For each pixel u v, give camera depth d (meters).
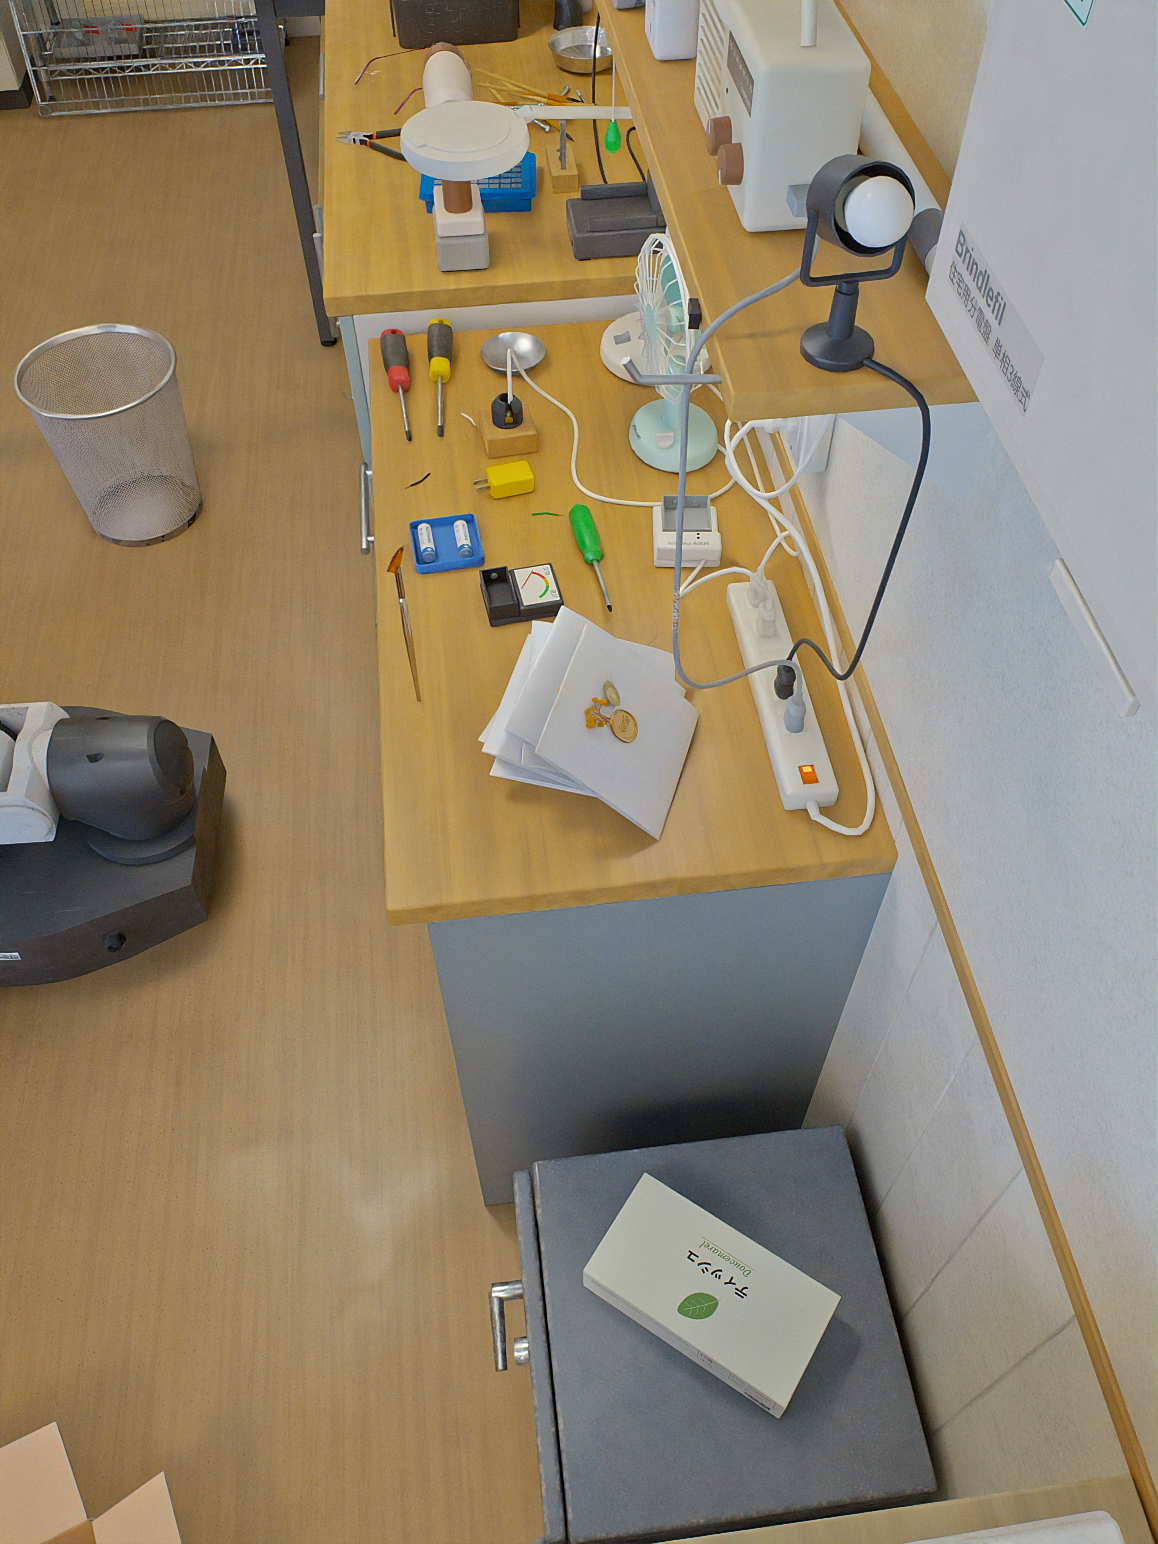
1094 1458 0.831
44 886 1.842
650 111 0.923
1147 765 0.678
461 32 2.018
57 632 2.399
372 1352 1.602
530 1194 1.298
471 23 2.009
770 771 1.171
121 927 1.849
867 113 0.867
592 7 2.127
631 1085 1.448
